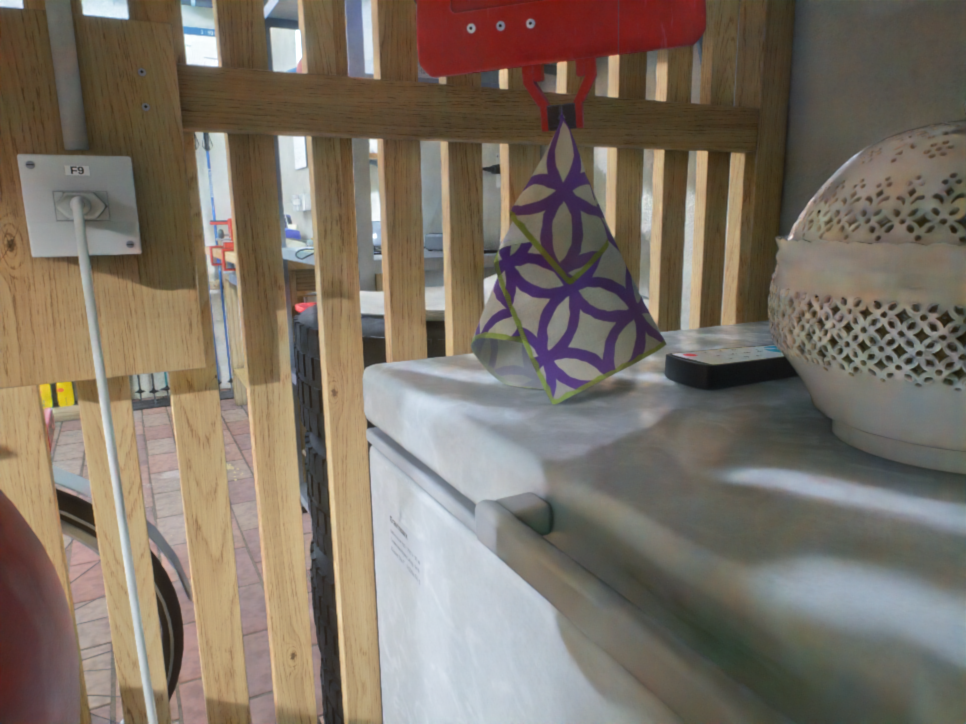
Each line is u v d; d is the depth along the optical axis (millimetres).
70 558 2149
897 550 304
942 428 375
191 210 715
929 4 844
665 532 328
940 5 834
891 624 249
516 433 477
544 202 496
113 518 734
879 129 922
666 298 1026
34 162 569
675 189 997
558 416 516
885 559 296
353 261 802
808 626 255
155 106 646
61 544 717
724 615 286
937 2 836
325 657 1239
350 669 896
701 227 1038
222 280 4092
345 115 742
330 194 776
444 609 583
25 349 633
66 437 3362
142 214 657
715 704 239
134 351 675
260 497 802
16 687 73
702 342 805
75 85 608
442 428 535
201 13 3900
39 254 582
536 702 453
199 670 1597
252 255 750
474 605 526
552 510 400
